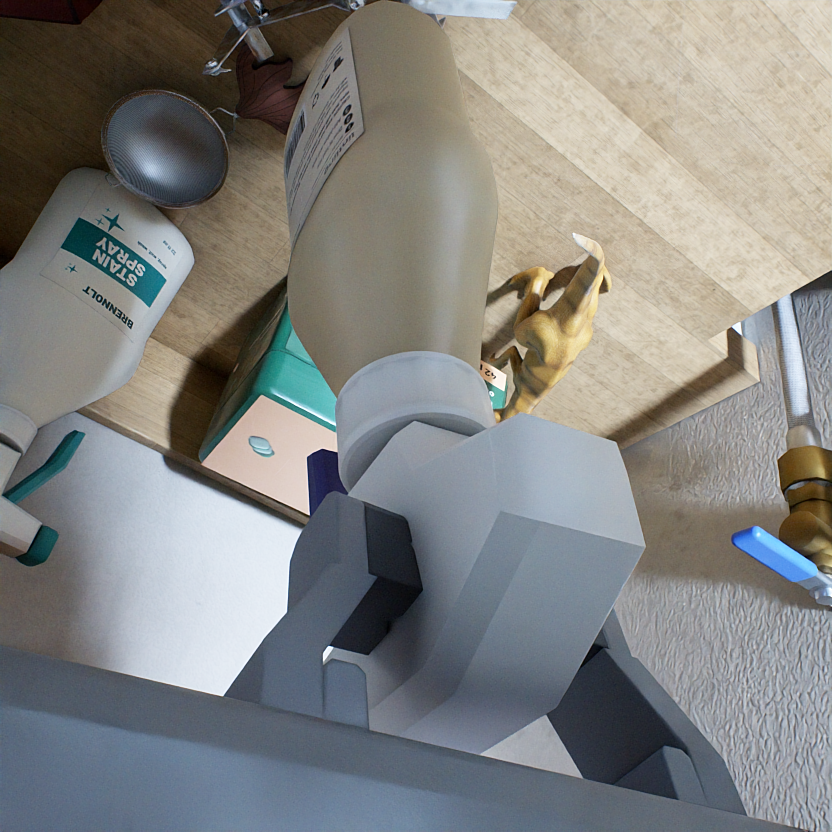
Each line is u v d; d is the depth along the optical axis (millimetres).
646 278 529
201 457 573
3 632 528
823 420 524
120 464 625
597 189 481
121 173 491
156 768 68
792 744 435
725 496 562
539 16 406
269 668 91
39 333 463
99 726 68
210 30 444
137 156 500
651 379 605
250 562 657
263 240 562
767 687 464
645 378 605
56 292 475
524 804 86
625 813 93
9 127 522
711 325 551
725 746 467
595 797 93
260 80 450
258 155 505
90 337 484
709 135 441
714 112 430
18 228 596
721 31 396
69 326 475
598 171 471
